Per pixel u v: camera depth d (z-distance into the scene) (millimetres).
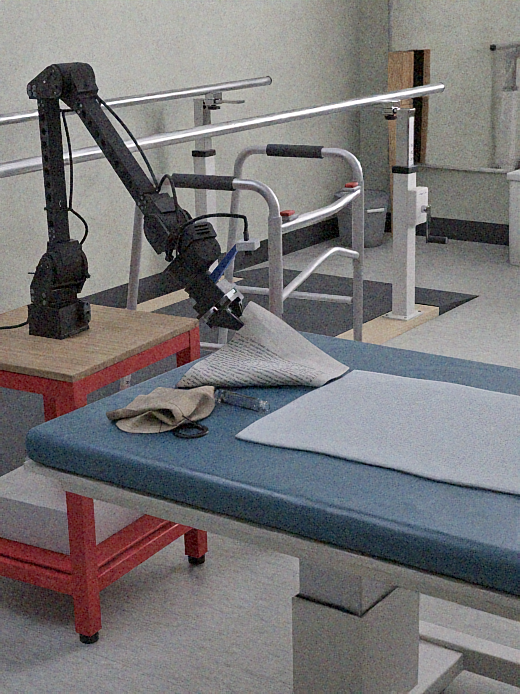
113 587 2852
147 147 3555
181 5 5196
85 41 4772
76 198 4859
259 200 5858
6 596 2822
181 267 2290
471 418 2048
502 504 1731
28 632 2667
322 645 2151
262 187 2885
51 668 2527
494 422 2028
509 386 2209
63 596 2816
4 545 2728
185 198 5407
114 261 5094
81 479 2009
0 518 2748
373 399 2147
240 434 1997
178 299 5168
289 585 2843
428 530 1661
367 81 6403
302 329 4689
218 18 5408
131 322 2790
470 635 2449
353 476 1837
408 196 4667
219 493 1839
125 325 2768
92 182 4919
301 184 6126
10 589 2854
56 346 2625
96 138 2429
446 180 6286
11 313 2885
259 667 2514
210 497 1850
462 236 6308
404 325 4752
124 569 2681
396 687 2233
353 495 1771
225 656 2557
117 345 2622
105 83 4896
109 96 4925
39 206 4704
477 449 1917
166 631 2658
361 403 2129
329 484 1810
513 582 1587
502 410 2081
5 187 4551
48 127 2560
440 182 6308
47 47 4617
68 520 2546
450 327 4817
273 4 5718
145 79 5083
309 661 2177
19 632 2667
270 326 2322
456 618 2684
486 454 1897
